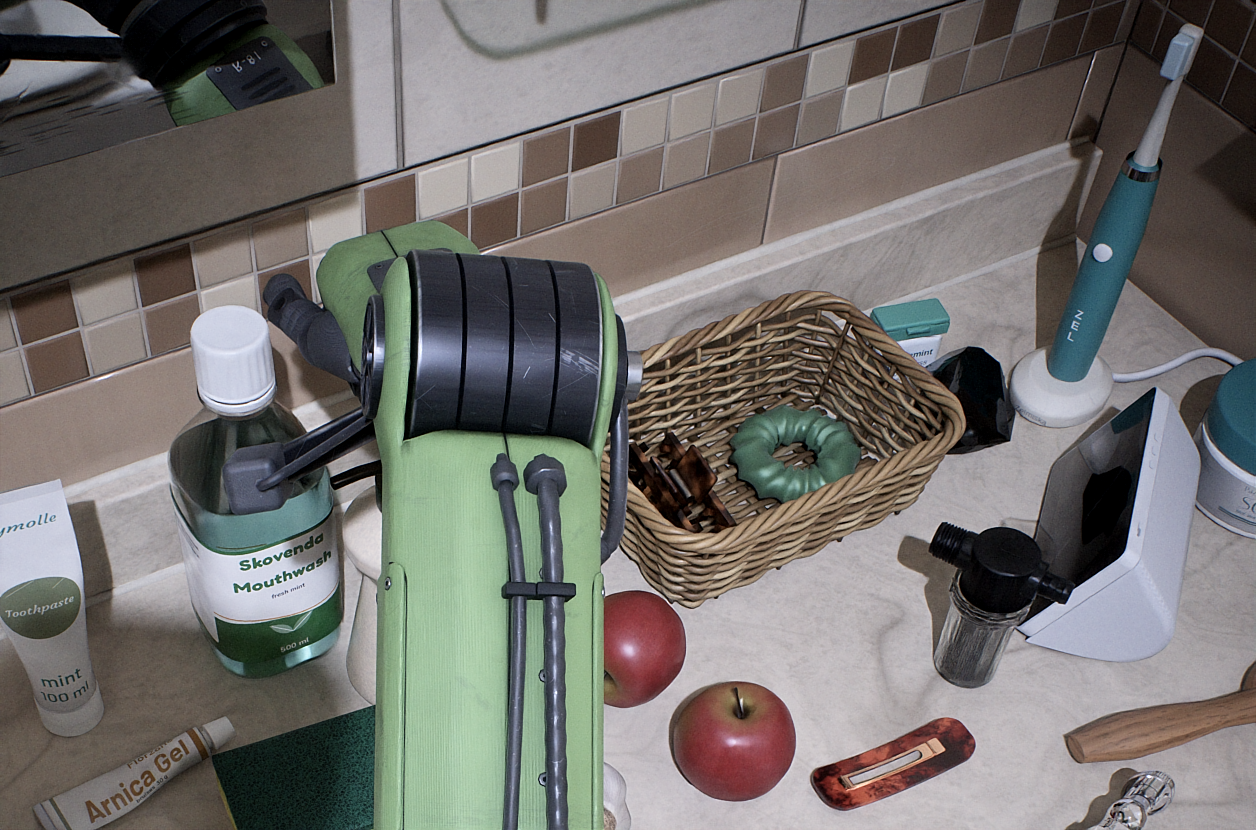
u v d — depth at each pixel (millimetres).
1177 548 946
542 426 510
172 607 968
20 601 835
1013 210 1146
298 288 716
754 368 1056
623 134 943
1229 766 920
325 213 878
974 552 881
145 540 956
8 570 821
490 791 483
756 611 979
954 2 1011
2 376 849
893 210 1102
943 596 990
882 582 995
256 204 852
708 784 870
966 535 890
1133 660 951
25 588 832
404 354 496
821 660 958
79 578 841
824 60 980
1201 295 1133
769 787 871
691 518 1013
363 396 531
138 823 877
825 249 1076
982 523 1027
